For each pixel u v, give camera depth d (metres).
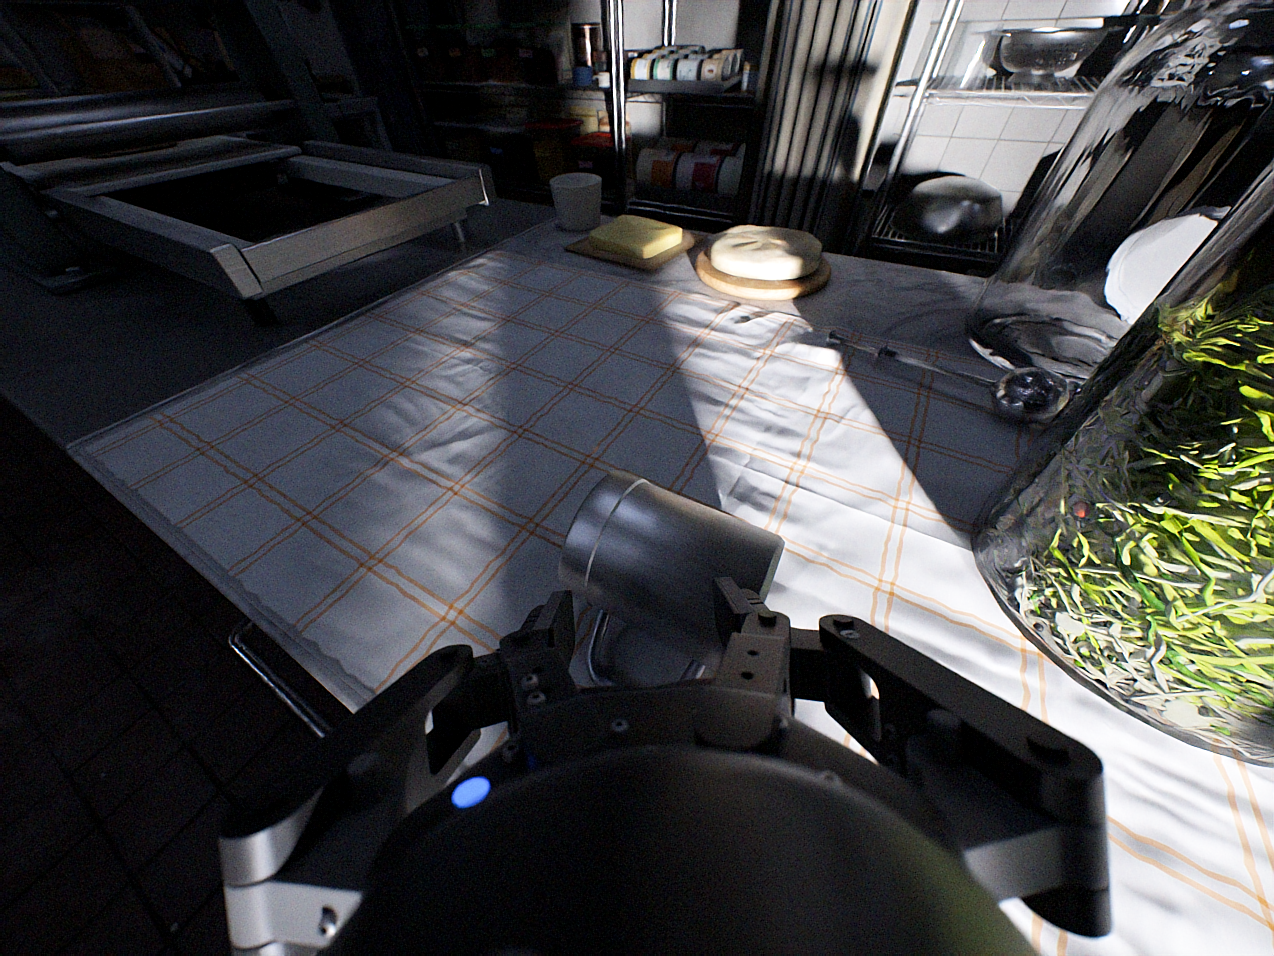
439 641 0.233
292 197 0.851
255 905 0.064
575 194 0.639
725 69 1.526
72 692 1.074
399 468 0.324
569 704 0.076
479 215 0.749
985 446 0.325
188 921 0.796
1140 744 0.193
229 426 0.364
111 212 0.465
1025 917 0.158
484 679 0.114
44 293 0.559
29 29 2.338
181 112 0.620
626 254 0.590
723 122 2.029
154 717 1.029
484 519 0.289
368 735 0.085
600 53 1.906
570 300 0.512
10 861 0.861
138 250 0.479
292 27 1.917
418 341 0.454
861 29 1.142
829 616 0.119
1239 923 0.156
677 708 0.086
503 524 0.286
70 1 0.533
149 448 0.347
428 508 0.297
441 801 0.068
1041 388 0.311
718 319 0.471
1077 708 0.203
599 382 0.395
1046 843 0.063
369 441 0.346
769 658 0.091
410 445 0.342
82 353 0.453
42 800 0.926
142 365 0.435
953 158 1.715
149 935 0.784
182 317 0.505
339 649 0.231
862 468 0.312
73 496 1.529
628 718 0.084
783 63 1.253
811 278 0.512
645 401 0.374
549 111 2.258
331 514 0.295
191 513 0.299
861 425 0.345
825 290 0.515
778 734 0.076
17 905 0.819
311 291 0.548
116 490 0.317
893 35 1.199
